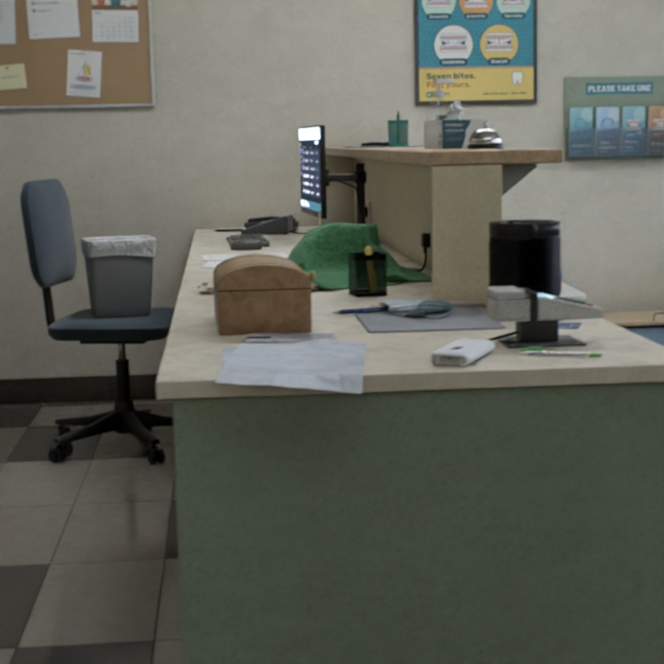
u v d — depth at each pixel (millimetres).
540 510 2203
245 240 4653
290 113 5829
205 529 2160
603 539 2219
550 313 2386
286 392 2135
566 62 5899
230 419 2138
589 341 2436
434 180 2996
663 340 5714
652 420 2198
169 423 4997
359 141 5871
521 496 2197
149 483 4465
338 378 2130
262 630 2191
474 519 2195
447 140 3512
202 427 2136
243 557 2171
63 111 5746
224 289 2593
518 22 5843
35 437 5208
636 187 6004
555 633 2235
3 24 5663
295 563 2180
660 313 5723
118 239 4983
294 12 5771
